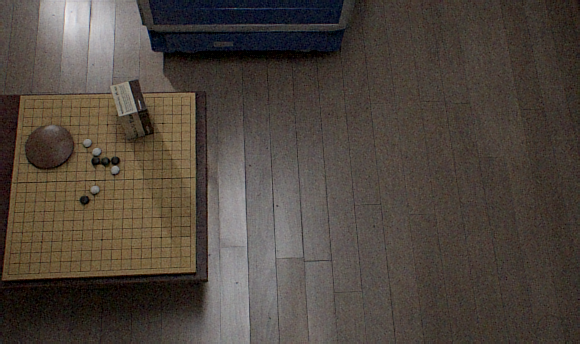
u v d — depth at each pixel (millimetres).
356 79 2026
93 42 2011
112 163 1596
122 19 2045
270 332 1743
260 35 1884
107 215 1555
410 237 1860
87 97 1658
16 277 1491
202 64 2009
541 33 2129
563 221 1908
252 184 1884
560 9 2167
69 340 1703
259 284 1785
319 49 1968
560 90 2060
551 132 2006
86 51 1998
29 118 1628
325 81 2016
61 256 1514
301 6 1766
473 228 1882
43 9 2039
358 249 1838
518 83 2059
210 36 1876
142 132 1611
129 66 1990
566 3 2177
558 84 2067
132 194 1577
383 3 2130
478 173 1943
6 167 1598
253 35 1882
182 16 1781
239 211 1854
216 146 1918
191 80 1987
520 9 2157
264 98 1983
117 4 2063
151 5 1730
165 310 1745
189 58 2013
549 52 2106
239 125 1946
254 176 1893
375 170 1924
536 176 1952
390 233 1860
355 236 1850
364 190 1900
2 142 1619
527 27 2134
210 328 1736
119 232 1542
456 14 2134
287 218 1856
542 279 1843
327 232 1849
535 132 2003
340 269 1815
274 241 1830
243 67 2015
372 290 1800
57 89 1948
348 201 1885
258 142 1931
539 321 1801
